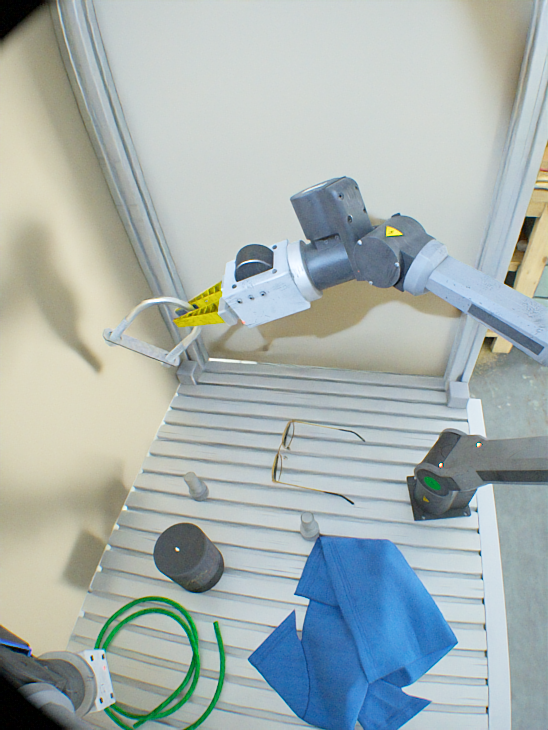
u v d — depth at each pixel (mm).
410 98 464
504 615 532
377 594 537
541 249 1583
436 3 384
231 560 598
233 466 722
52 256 470
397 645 500
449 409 776
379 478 685
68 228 492
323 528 629
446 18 394
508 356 2027
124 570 587
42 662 277
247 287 440
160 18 421
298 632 538
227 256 677
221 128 519
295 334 798
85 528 561
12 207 400
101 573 583
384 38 419
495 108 457
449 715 450
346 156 528
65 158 469
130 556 602
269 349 842
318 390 819
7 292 408
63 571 512
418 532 619
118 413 636
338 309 733
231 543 616
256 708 464
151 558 611
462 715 448
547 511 1473
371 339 780
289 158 540
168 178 582
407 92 459
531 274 1677
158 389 758
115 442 632
